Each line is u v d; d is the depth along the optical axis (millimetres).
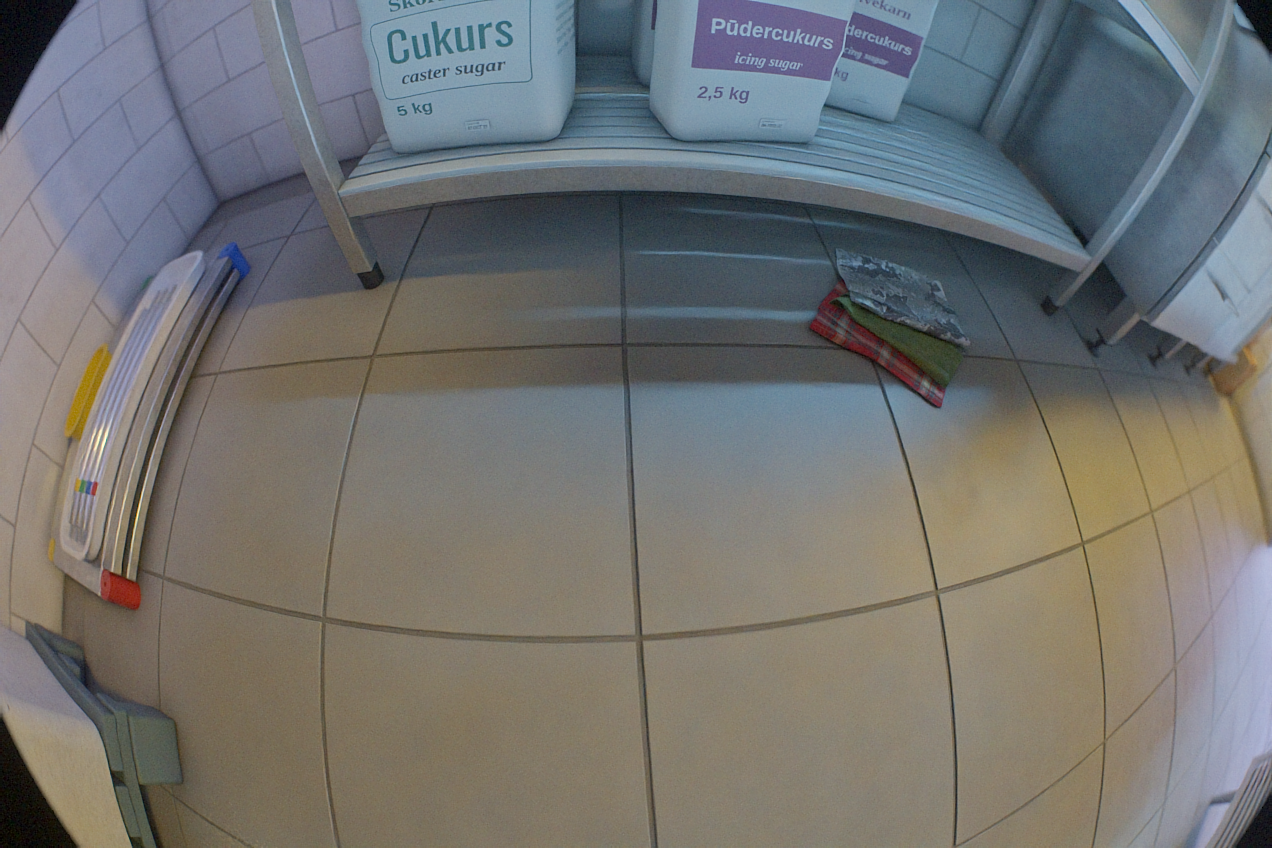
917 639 352
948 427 472
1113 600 363
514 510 390
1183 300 359
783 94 385
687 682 330
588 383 460
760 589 372
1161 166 271
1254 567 360
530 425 432
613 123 446
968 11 443
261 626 298
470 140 396
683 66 346
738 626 356
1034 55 450
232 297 497
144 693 203
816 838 258
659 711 317
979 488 435
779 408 463
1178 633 321
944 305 567
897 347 504
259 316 479
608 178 424
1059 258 497
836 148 474
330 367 446
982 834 237
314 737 258
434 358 461
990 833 235
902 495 425
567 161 399
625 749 299
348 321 481
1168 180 299
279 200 632
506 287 518
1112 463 473
